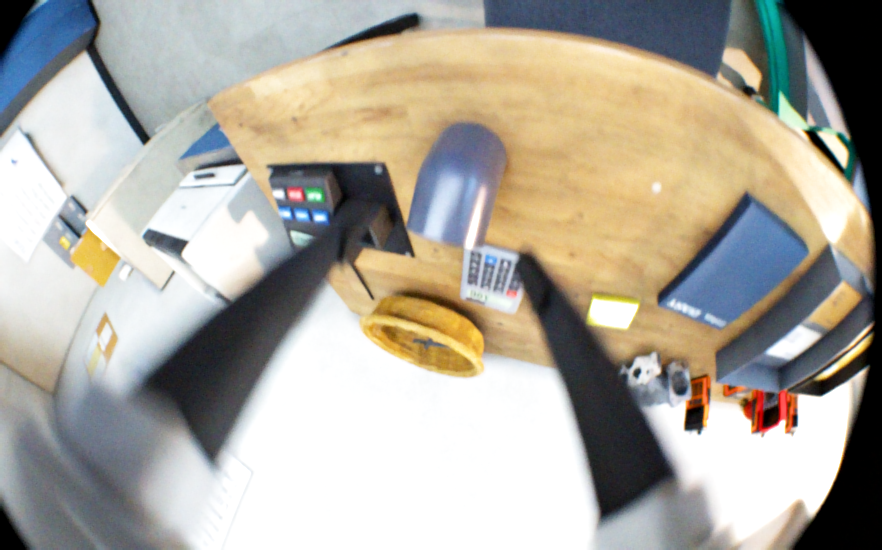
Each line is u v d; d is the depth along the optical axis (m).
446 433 0.665
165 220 0.645
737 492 0.275
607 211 0.263
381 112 0.278
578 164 0.237
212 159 0.699
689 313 0.284
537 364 0.685
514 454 0.598
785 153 0.076
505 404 0.672
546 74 0.180
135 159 1.008
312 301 0.064
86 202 1.392
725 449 0.379
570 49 0.152
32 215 0.839
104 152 1.425
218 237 0.573
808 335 0.135
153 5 0.622
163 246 0.563
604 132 0.197
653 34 0.213
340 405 0.759
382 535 0.539
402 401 0.734
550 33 0.165
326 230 0.072
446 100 0.241
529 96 0.204
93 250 0.859
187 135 1.163
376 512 0.578
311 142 0.351
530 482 0.548
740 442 0.360
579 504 0.480
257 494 0.634
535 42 0.161
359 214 0.090
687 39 0.178
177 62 1.022
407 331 0.735
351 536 0.545
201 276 0.872
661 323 0.356
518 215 0.328
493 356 0.749
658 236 0.248
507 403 0.672
